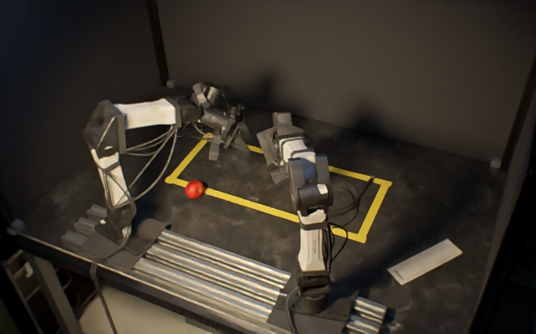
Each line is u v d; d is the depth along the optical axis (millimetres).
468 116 1948
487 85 1847
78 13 1898
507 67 1780
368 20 1887
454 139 2030
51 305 2137
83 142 2096
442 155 2057
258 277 1639
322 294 1469
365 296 1595
